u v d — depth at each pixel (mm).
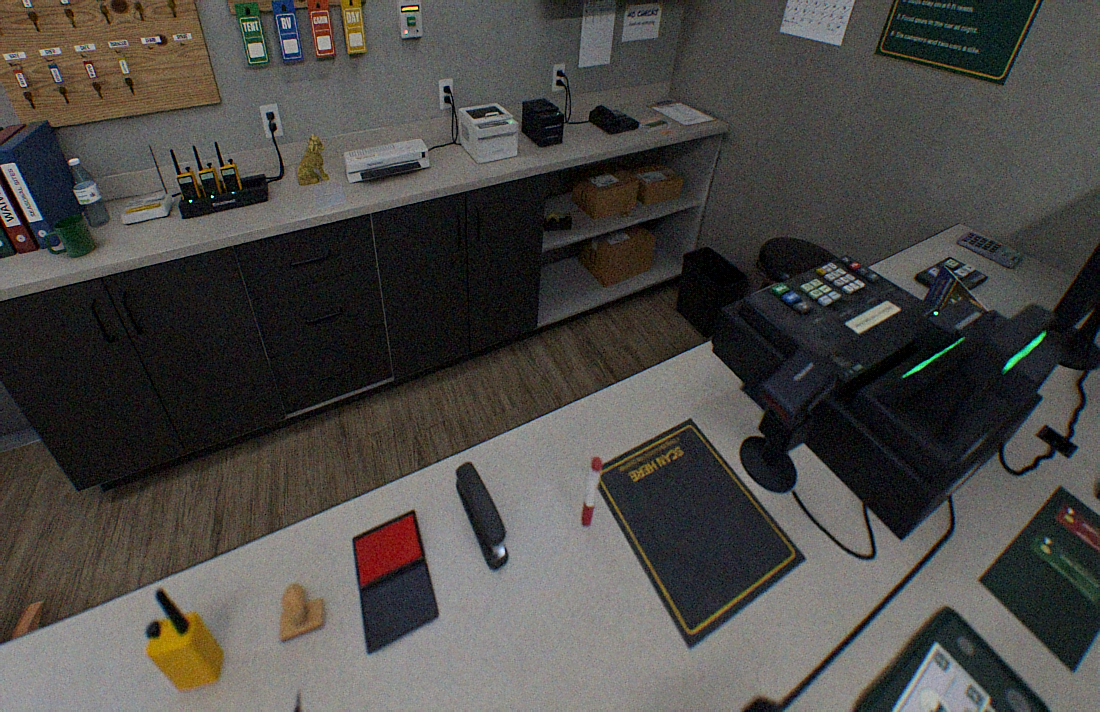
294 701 558
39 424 1470
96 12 1427
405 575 669
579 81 2322
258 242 1539
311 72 1789
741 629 609
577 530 719
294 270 1638
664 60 2491
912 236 1586
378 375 2018
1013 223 1320
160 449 1701
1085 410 863
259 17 1601
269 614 632
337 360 1889
